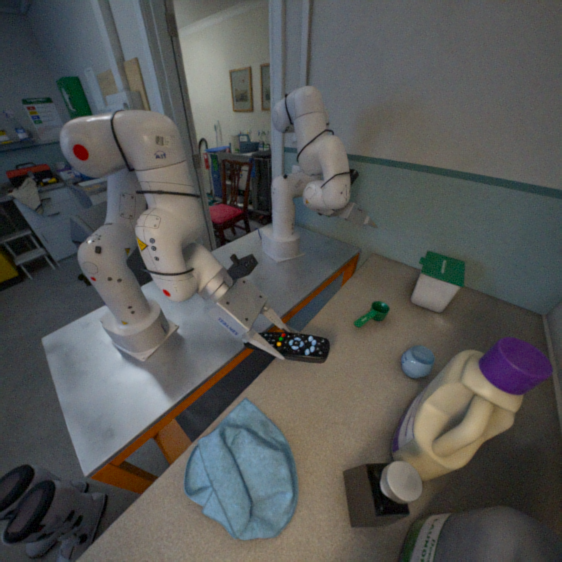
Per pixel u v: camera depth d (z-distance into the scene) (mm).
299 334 508
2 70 1887
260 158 2682
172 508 343
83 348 545
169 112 1323
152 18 1047
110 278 414
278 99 838
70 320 1898
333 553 300
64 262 2613
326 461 394
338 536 315
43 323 1872
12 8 1740
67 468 1070
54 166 2403
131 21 1093
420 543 264
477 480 356
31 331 1800
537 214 555
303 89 477
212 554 301
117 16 1135
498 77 475
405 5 505
